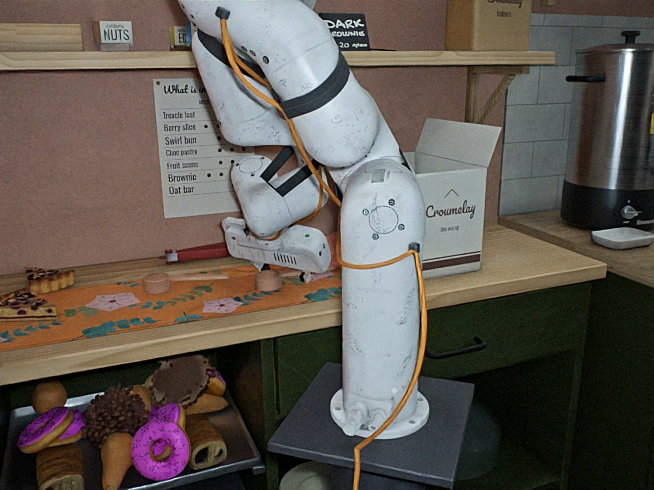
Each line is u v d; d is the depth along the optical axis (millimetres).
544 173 1708
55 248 1272
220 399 1280
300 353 1050
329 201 1486
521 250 1371
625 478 1371
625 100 1392
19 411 1274
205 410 1264
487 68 1460
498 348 1224
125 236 1320
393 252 670
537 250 1370
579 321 1294
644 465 1318
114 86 1235
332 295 1109
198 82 1290
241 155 1366
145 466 1057
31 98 1183
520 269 1244
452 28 1364
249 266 1275
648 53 1353
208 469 1103
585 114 1462
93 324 993
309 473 1428
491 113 1600
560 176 1734
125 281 1197
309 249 1049
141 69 1246
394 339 704
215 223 1390
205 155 1336
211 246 1356
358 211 658
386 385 720
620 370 1349
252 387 1134
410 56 1193
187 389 1217
